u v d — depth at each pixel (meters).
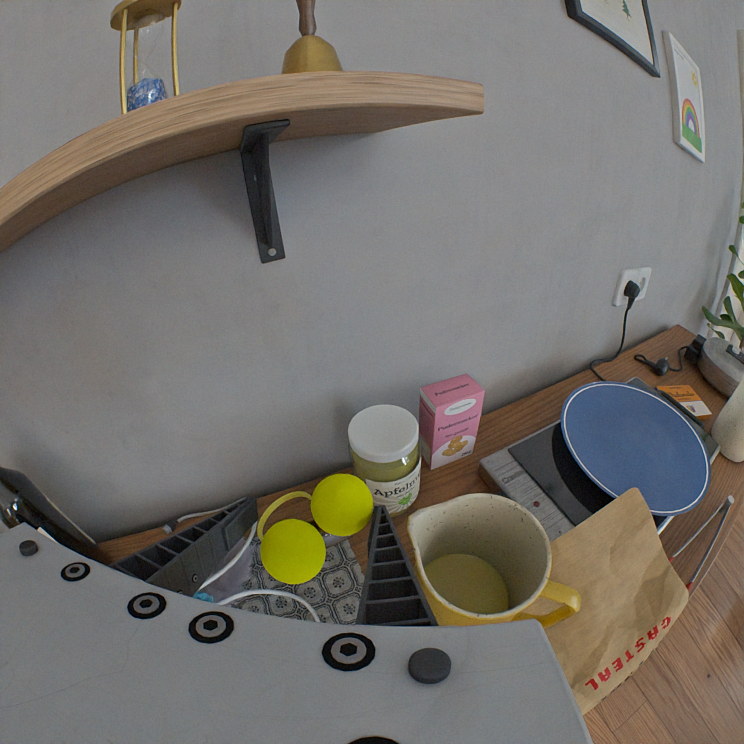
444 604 0.180
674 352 0.653
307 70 0.140
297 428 0.432
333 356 0.391
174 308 0.282
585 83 0.275
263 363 0.358
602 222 0.438
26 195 0.074
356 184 0.285
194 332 0.304
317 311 0.349
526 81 0.262
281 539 0.123
